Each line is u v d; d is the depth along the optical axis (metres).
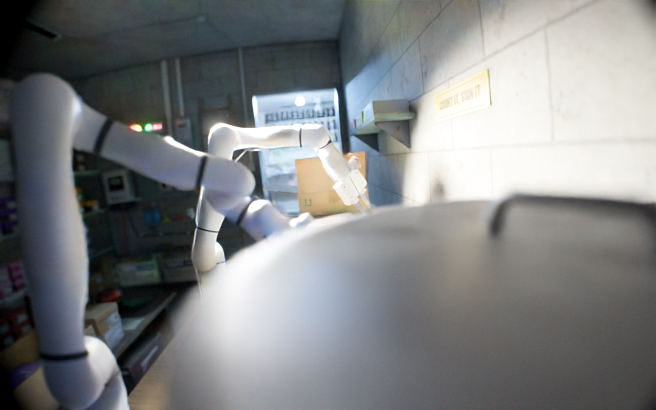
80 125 0.395
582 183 0.431
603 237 0.182
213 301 0.147
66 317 0.355
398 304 0.134
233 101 3.157
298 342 0.111
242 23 2.489
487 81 0.651
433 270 0.168
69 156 0.349
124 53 2.586
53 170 0.332
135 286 3.103
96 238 3.233
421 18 0.957
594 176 0.405
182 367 0.095
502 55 0.582
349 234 0.267
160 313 2.002
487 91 0.659
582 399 0.065
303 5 2.314
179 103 3.093
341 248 0.228
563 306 0.111
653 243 0.123
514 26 0.524
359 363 0.096
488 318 0.112
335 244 0.240
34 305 0.337
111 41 2.273
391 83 1.430
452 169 0.910
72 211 0.363
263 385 0.085
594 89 0.378
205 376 0.089
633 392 0.062
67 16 1.695
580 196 0.157
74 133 0.393
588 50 0.373
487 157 0.708
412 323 0.117
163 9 1.986
